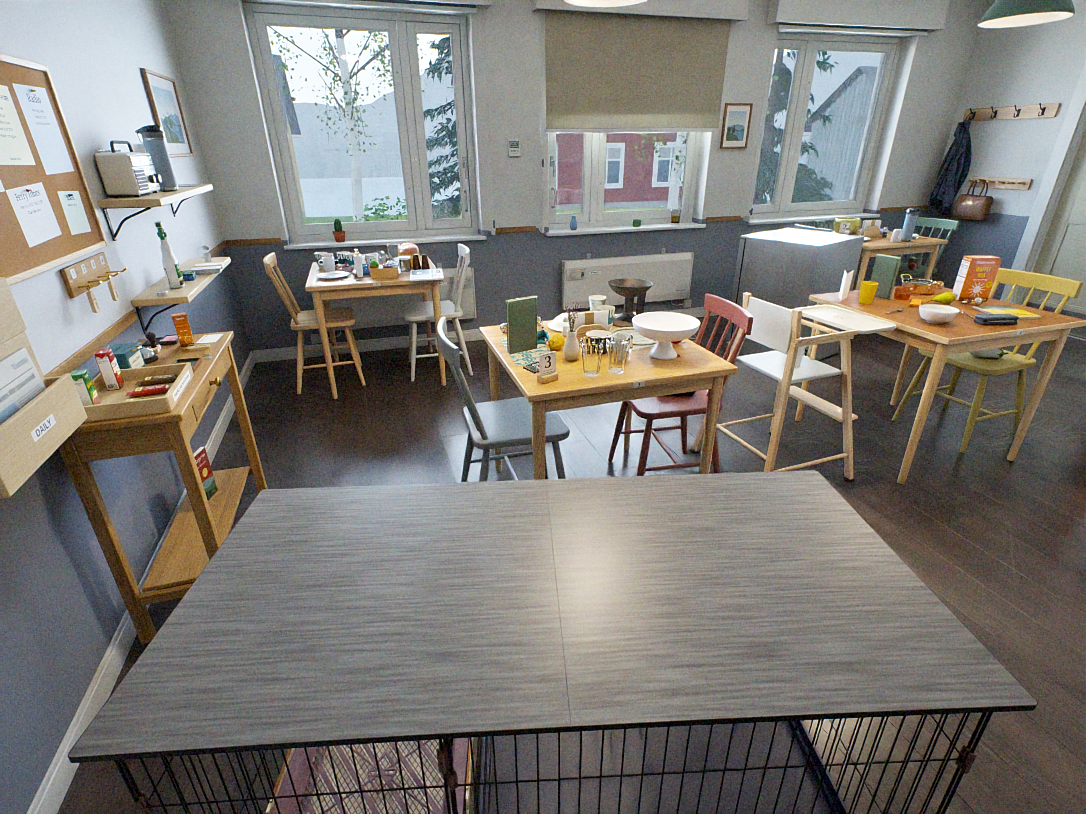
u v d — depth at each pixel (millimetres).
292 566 1175
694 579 1131
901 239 4554
